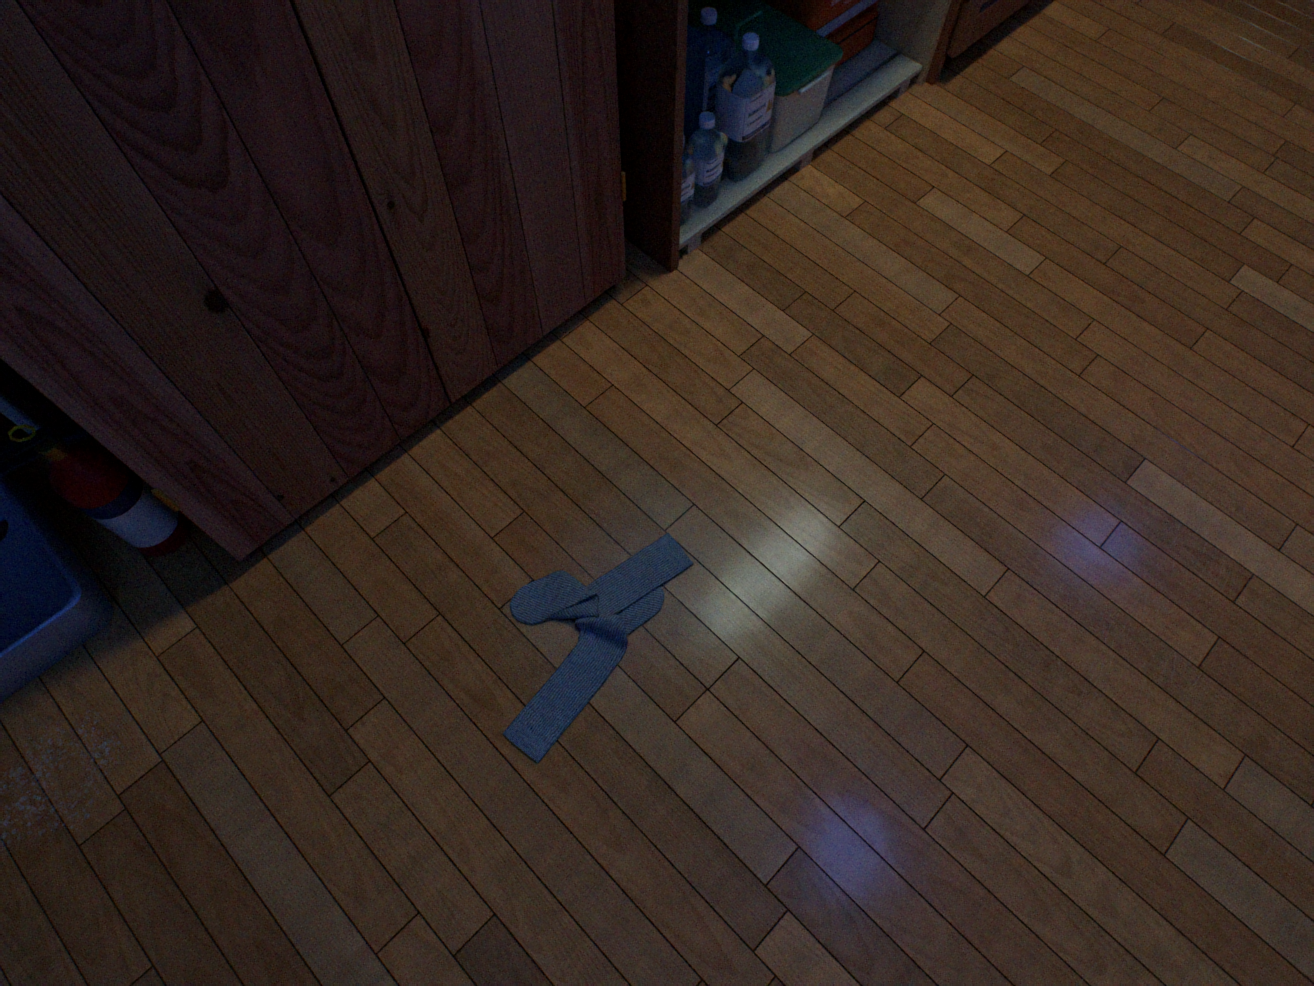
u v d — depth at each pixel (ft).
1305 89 6.751
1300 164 6.324
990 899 3.890
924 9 6.232
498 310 4.720
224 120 2.872
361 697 4.296
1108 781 4.151
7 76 2.342
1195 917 3.865
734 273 5.706
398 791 4.080
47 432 3.756
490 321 4.732
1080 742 4.241
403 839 3.977
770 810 4.066
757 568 4.674
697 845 3.986
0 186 2.506
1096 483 4.967
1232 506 4.907
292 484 4.393
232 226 3.158
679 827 4.023
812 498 4.890
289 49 2.876
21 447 3.717
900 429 5.126
